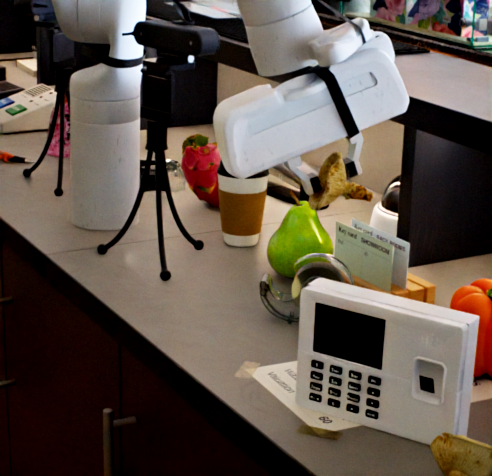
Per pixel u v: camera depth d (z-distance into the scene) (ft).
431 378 3.300
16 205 5.475
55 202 5.540
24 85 8.282
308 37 3.802
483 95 4.544
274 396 3.626
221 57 5.709
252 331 4.118
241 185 4.870
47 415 5.112
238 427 3.504
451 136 4.283
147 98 4.636
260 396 3.623
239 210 4.910
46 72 8.234
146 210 5.461
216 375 3.760
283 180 5.700
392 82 3.979
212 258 4.845
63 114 5.709
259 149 3.918
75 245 4.948
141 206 5.520
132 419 4.226
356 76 3.941
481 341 3.688
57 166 6.171
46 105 6.888
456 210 4.842
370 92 3.969
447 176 4.767
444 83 4.758
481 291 3.765
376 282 4.308
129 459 4.344
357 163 4.055
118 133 5.041
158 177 4.640
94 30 4.914
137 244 4.986
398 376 3.341
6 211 5.380
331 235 5.189
